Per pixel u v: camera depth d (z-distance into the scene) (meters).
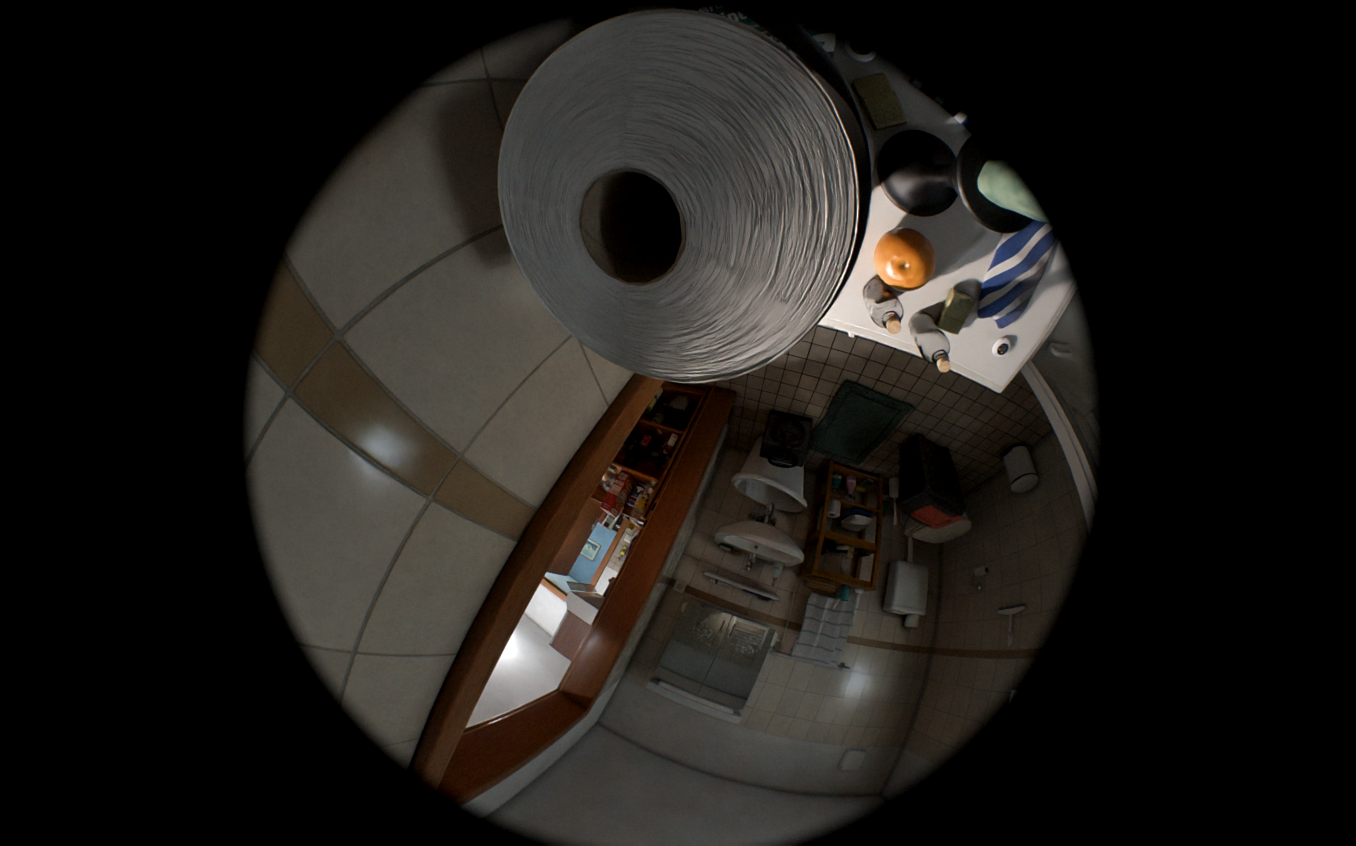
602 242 0.083
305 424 0.057
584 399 0.349
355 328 0.080
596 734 0.862
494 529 0.246
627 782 0.529
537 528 0.298
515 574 0.260
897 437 1.243
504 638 0.237
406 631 0.127
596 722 0.986
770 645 1.153
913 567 1.203
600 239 0.082
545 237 0.079
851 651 1.077
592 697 0.694
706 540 1.749
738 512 1.846
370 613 0.095
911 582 1.144
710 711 0.890
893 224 0.156
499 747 0.265
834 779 0.482
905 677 0.817
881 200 0.144
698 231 0.061
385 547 0.121
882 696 0.795
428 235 0.101
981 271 0.122
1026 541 0.503
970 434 0.893
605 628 0.891
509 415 0.238
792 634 1.252
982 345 0.174
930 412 0.990
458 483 0.193
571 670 0.770
